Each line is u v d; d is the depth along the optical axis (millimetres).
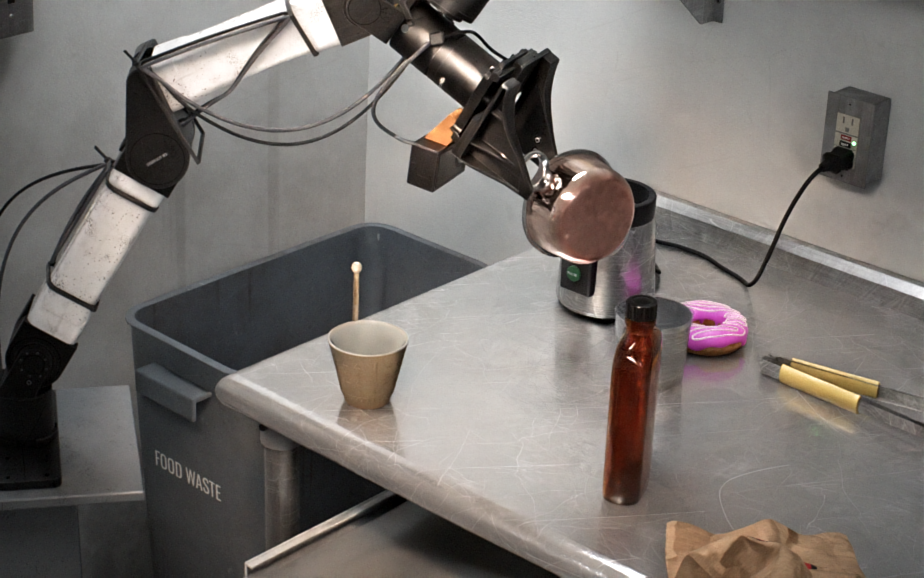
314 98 2875
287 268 2765
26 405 1901
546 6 2698
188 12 2618
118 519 2776
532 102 1865
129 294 2674
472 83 1818
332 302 2863
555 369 2193
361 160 3002
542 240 1860
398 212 2994
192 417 2421
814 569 1749
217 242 2791
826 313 2394
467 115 1820
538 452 2008
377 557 2249
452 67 1821
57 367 1888
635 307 1870
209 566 2560
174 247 2722
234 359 2721
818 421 2121
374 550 2241
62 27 2444
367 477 1994
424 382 2136
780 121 2499
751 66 2505
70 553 1957
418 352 2205
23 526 1929
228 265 2823
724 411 2127
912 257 2424
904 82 2367
